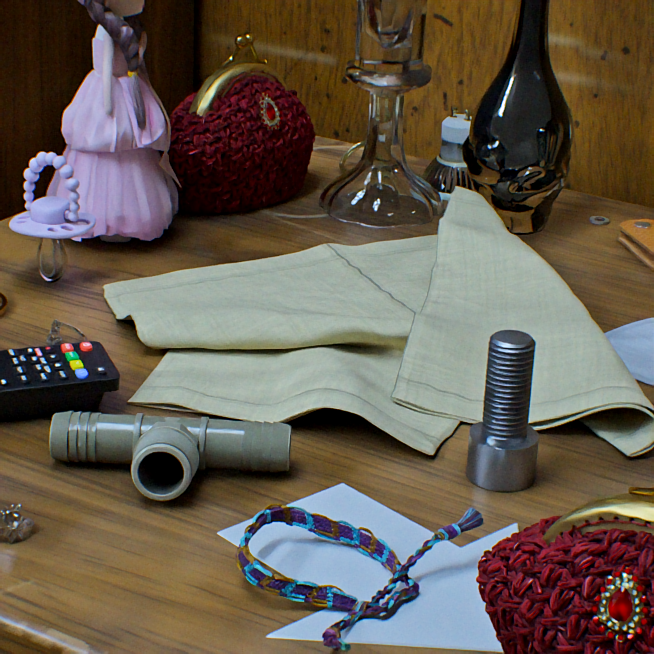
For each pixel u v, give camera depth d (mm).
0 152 1126
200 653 632
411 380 830
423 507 738
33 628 644
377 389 826
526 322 899
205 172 1044
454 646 641
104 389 802
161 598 665
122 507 728
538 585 576
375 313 927
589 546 572
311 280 967
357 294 951
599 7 1126
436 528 722
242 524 717
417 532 717
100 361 818
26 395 790
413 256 1007
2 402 787
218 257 1001
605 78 1139
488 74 1182
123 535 707
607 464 782
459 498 747
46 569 681
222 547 701
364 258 997
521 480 754
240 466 753
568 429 813
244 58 1283
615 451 794
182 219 1058
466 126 1105
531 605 579
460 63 1191
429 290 956
